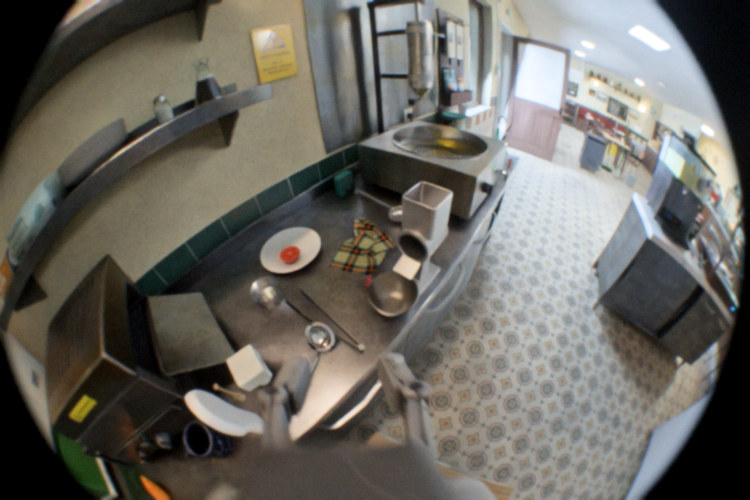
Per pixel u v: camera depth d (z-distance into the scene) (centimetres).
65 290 25.9
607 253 126.5
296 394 7.9
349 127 95.8
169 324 40.1
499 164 87.6
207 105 34.0
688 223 40.5
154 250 53.7
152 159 43.8
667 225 56.7
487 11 149.8
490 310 146.3
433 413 102.9
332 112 85.2
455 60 132.6
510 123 333.0
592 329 114.7
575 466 48.7
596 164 279.5
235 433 24.0
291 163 83.5
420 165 76.4
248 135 65.2
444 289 83.0
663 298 65.3
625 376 75.6
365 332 53.7
